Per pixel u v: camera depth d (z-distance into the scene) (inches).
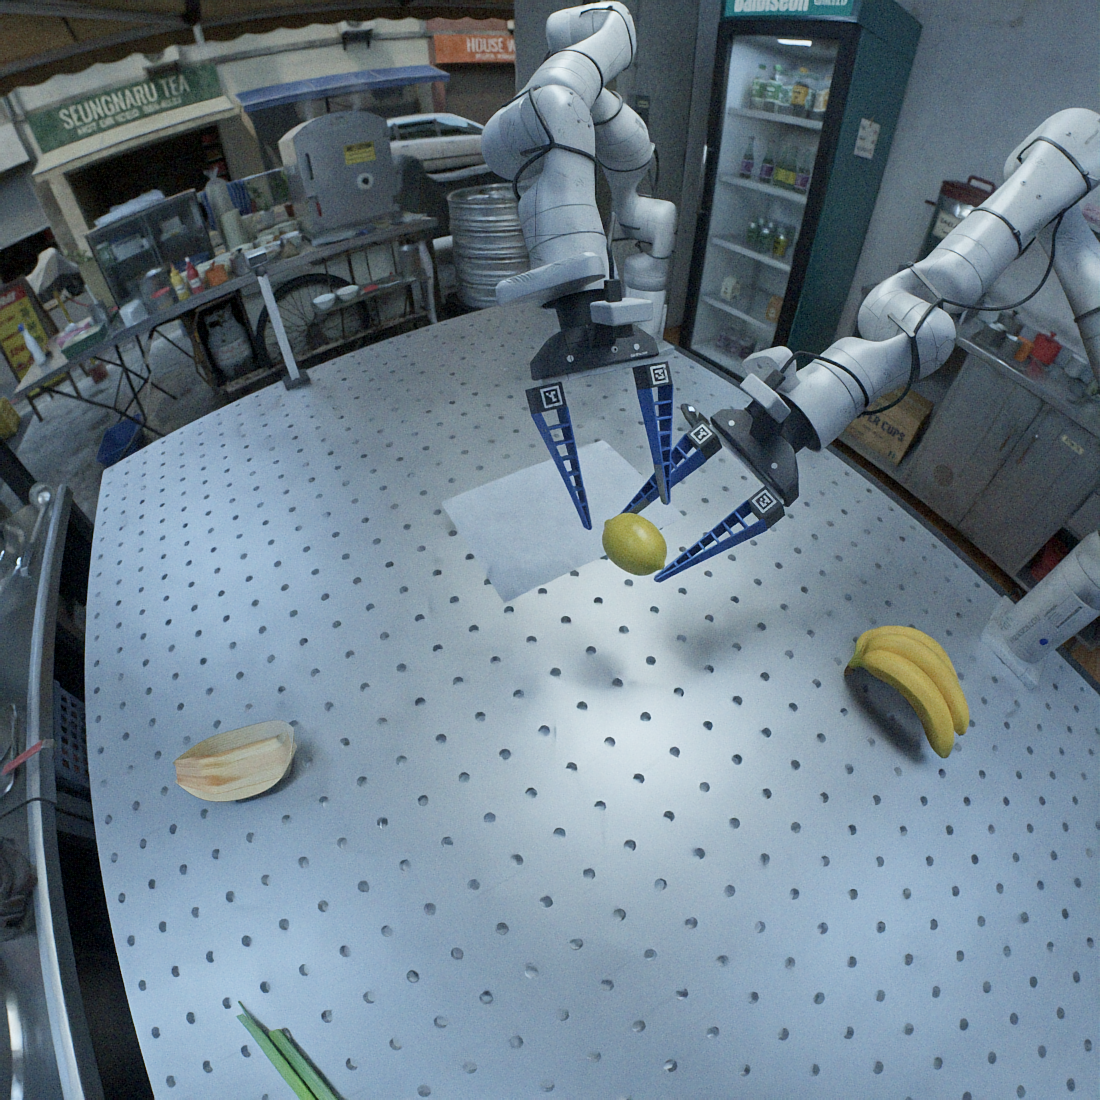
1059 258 12.07
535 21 63.68
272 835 16.71
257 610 23.99
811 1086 9.97
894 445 71.57
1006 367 45.77
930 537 26.37
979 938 12.09
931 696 16.28
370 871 16.10
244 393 103.12
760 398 14.17
